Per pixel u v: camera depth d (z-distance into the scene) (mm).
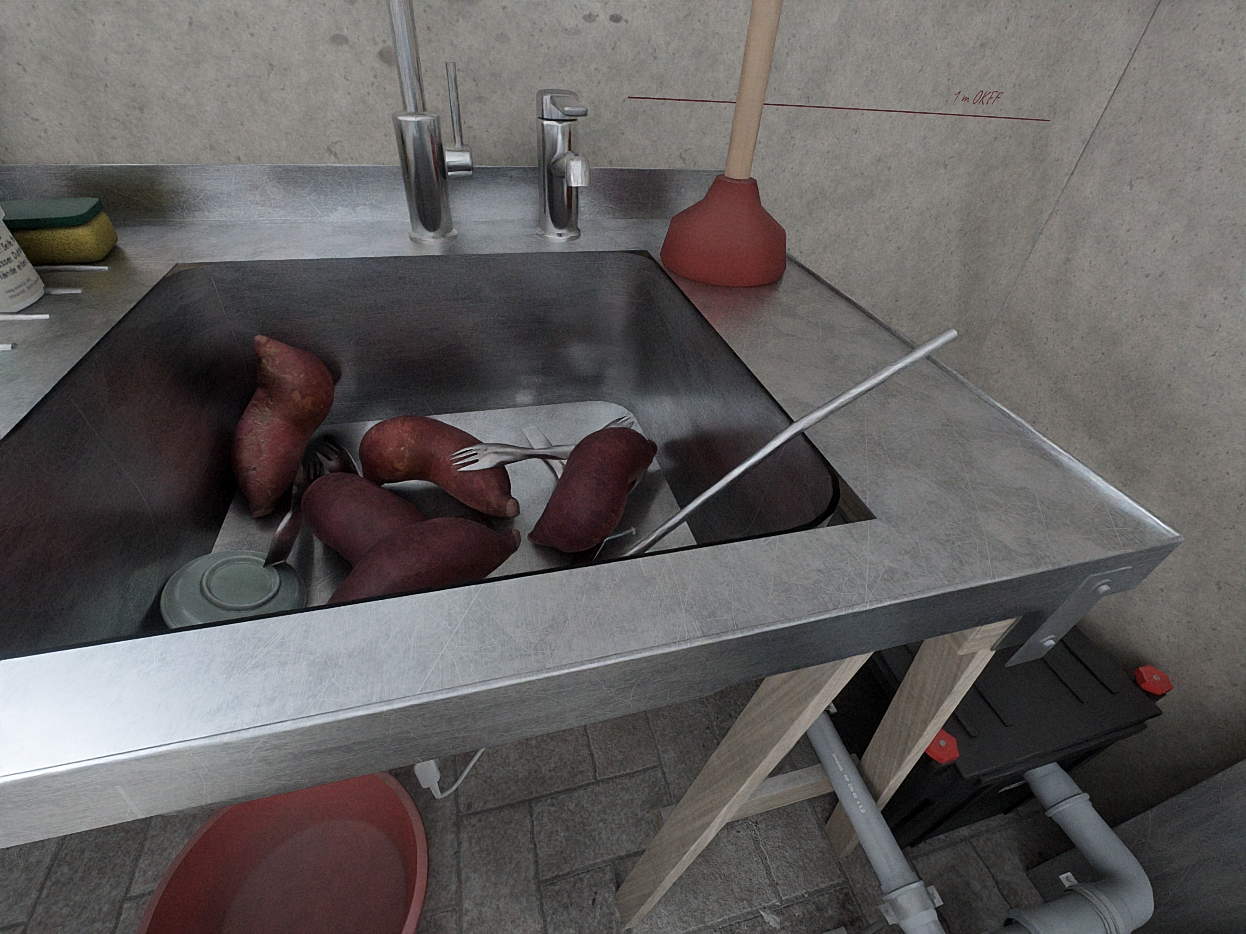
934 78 714
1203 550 751
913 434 356
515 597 237
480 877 855
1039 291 934
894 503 301
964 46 698
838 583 255
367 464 523
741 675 249
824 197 780
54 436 328
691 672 234
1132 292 799
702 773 590
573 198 596
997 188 843
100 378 375
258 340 522
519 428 660
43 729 182
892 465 328
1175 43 714
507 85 601
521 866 870
